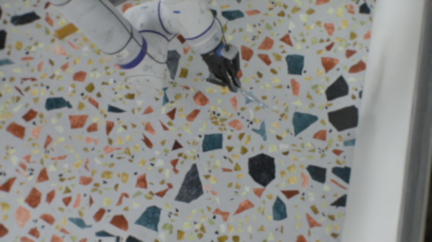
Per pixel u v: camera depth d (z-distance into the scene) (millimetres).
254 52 2394
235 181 2225
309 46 2406
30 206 2184
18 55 2374
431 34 1330
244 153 2260
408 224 1195
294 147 2271
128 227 2165
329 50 2402
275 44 2406
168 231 2163
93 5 1832
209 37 2116
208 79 2201
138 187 2213
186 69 2366
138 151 2256
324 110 2320
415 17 1625
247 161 2250
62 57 2374
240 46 2401
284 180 2229
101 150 2255
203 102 2323
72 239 2149
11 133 2271
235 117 2305
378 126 1859
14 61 2365
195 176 2229
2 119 2288
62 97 2320
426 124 1255
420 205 1200
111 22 1894
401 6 1867
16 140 2263
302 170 2243
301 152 2265
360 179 1999
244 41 2408
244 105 2321
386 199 1544
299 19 2444
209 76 2202
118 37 1930
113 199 2197
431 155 1234
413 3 1690
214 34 2123
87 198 2197
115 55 1974
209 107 2317
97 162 2240
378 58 2117
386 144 1682
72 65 2364
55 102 2313
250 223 2177
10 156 2243
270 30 2426
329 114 2315
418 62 1321
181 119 2299
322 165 2250
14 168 2228
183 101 2323
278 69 2372
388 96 1791
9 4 2445
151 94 2330
